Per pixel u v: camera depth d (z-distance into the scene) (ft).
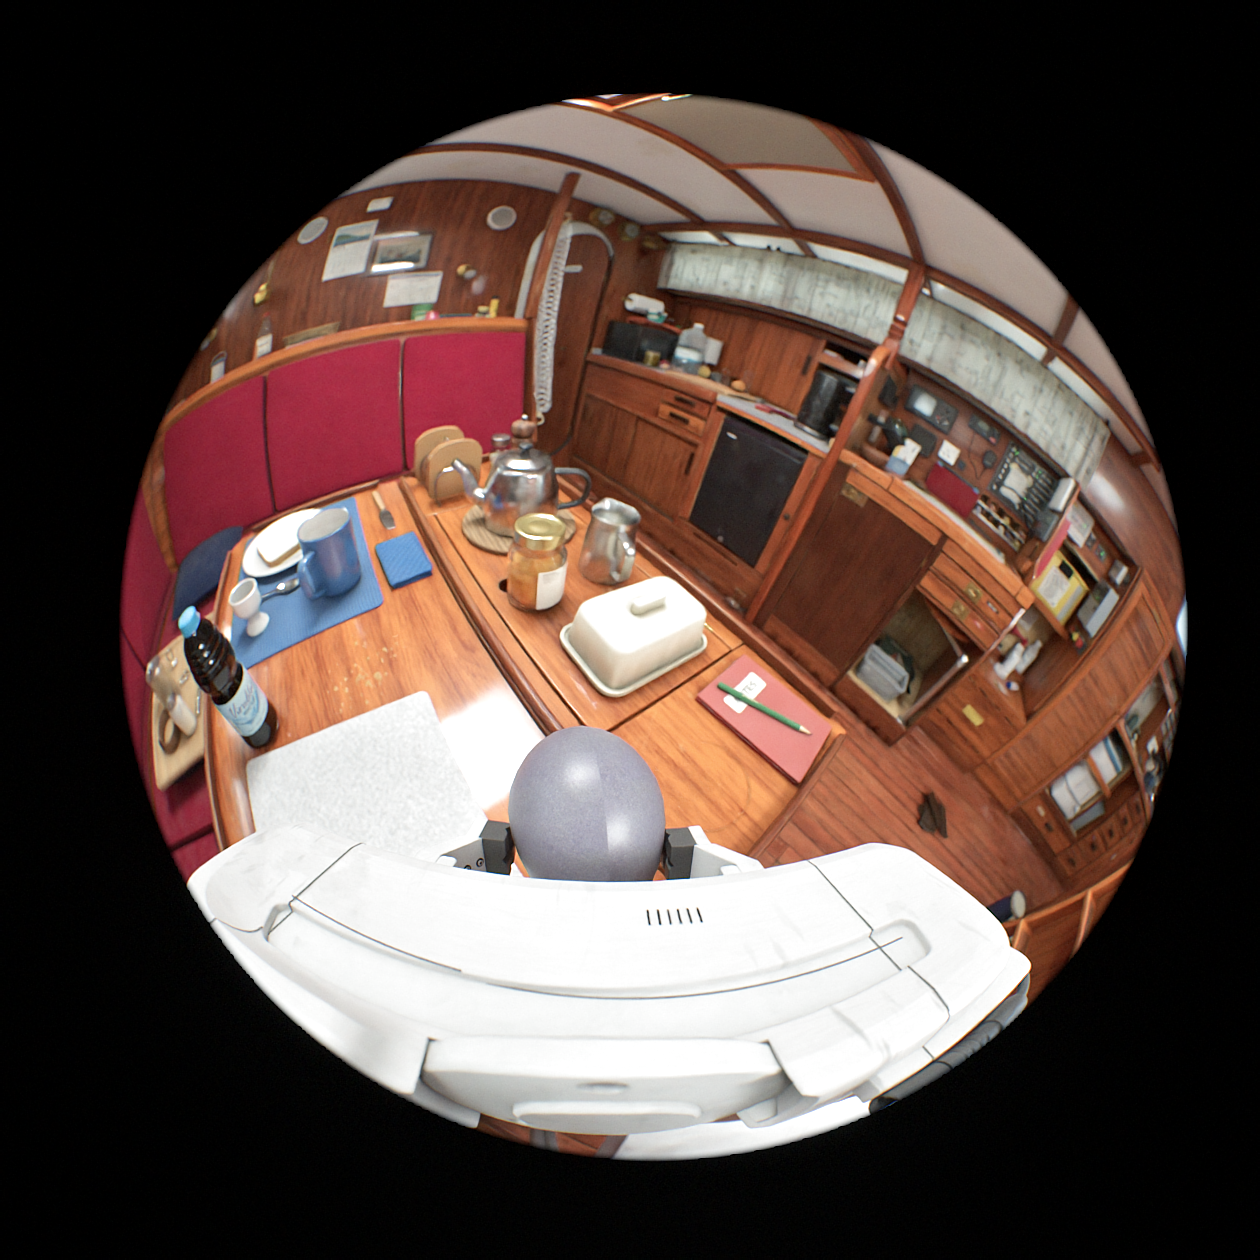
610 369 5.948
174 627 1.204
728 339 5.964
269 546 1.157
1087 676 2.603
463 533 1.714
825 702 1.434
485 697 1.134
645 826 0.362
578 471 1.756
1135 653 1.696
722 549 5.809
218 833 0.359
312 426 2.586
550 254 3.212
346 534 1.095
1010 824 3.827
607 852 0.327
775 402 5.934
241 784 0.550
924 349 3.100
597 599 1.315
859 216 1.697
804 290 3.815
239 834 0.439
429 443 1.800
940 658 5.095
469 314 3.752
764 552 5.284
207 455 1.435
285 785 0.641
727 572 5.911
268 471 2.409
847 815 3.698
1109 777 2.080
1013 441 3.070
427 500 1.861
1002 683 4.115
